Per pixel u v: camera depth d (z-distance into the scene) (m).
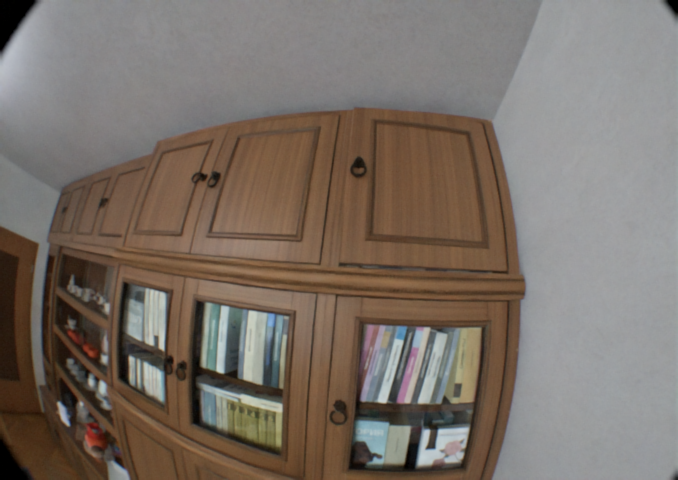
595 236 0.284
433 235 0.540
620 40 0.100
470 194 0.567
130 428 0.469
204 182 0.682
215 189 0.667
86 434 0.538
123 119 0.681
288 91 0.685
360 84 0.650
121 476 0.484
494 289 0.488
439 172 0.584
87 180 0.982
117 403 0.485
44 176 0.927
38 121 0.393
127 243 0.668
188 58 0.494
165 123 0.773
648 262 0.158
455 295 0.500
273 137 0.695
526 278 0.527
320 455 0.437
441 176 0.581
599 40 0.147
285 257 0.581
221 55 0.513
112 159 0.963
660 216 0.133
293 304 0.548
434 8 0.366
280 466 0.433
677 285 0.097
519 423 0.403
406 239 0.531
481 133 0.623
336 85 0.659
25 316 0.749
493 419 0.417
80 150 0.791
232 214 0.633
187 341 0.547
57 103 0.391
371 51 0.526
